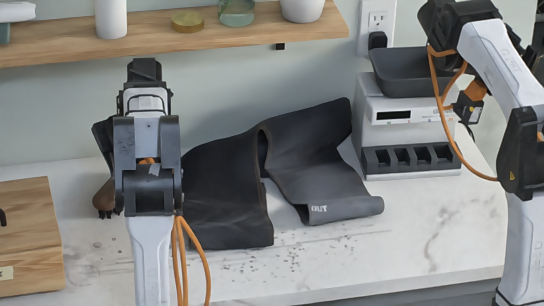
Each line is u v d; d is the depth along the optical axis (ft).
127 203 5.401
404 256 6.748
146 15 6.945
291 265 6.652
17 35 6.711
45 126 7.261
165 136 5.447
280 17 6.975
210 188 7.137
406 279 6.609
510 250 5.790
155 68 6.471
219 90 7.406
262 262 6.664
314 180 7.221
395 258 6.731
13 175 7.251
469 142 7.720
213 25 6.869
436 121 7.168
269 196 7.170
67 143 7.361
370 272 6.624
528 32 7.691
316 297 6.530
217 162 7.189
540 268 5.754
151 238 5.441
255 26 6.875
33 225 6.278
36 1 6.806
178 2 7.020
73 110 7.246
